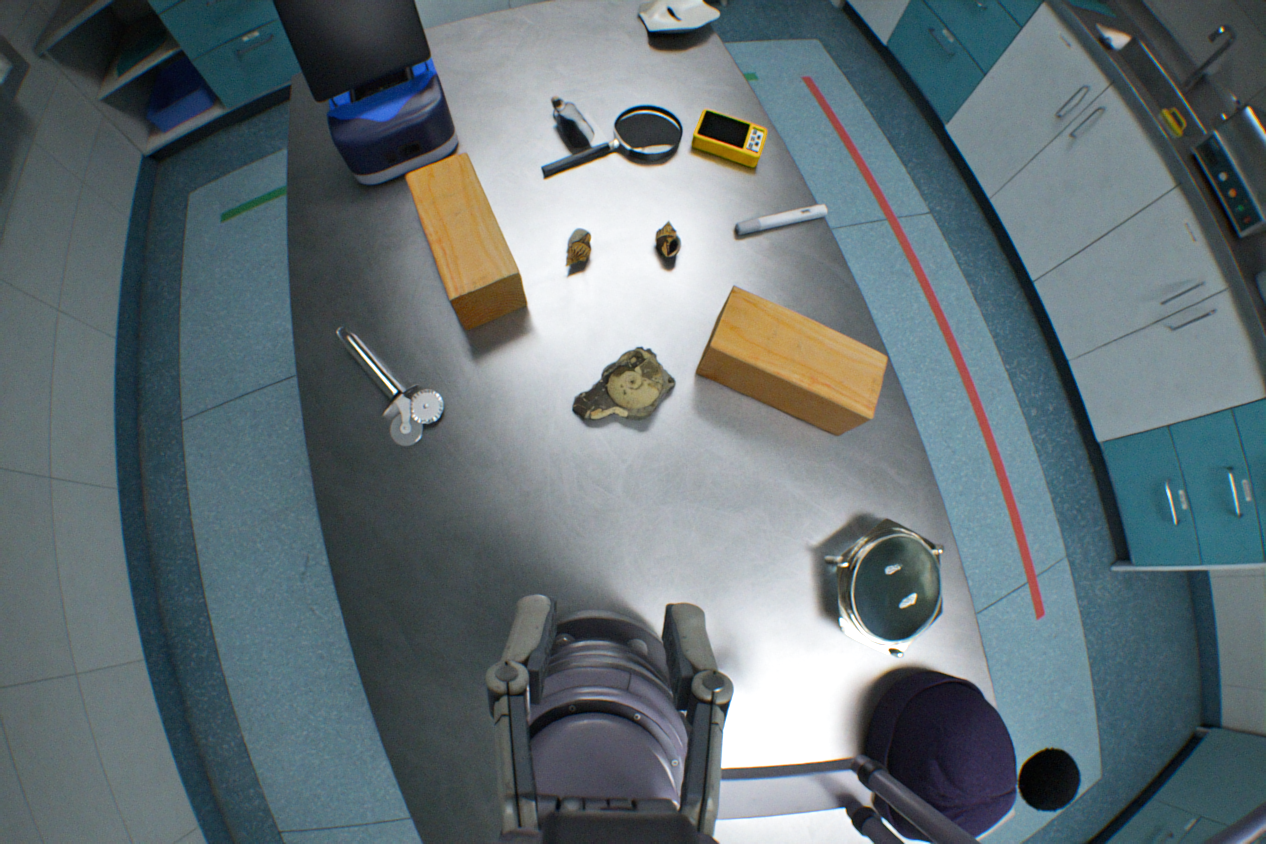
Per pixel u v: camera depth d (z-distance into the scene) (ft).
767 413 2.038
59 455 3.315
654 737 1.094
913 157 6.074
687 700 0.439
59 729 2.355
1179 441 3.807
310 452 1.887
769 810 1.141
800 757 1.758
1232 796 2.937
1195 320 3.253
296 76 2.313
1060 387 5.493
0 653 2.039
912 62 5.824
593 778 0.883
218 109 5.211
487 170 2.205
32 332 3.090
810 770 1.185
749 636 1.852
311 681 4.276
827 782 1.164
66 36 2.976
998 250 5.857
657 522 1.922
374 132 1.874
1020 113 4.569
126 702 3.276
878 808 1.643
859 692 1.824
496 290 1.838
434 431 1.940
